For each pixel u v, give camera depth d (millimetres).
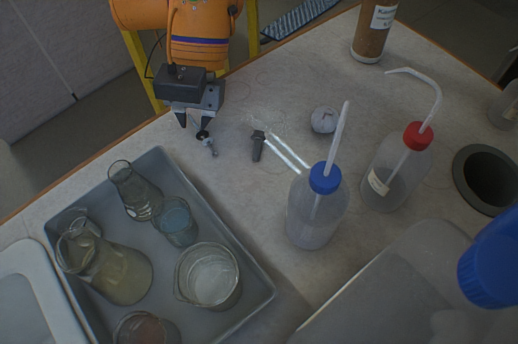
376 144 547
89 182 531
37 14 1318
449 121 568
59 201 514
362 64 647
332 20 726
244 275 443
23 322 551
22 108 1580
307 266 450
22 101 1554
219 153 549
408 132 360
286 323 412
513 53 1185
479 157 542
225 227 436
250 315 378
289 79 630
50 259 461
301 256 457
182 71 433
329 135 560
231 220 489
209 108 520
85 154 1610
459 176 503
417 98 598
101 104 1782
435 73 632
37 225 493
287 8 2171
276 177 522
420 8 2168
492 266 192
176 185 517
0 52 1311
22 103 1562
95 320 396
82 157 1602
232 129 573
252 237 474
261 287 433
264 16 2128
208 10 435
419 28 2042
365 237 467
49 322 405
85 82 1759
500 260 193
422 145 356
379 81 622
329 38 692
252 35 1269
